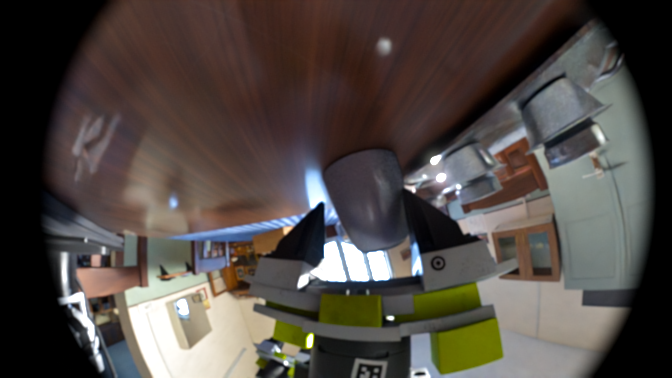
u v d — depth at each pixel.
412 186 0.358
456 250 0.064
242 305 1.820
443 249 0.068
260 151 0.084
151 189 0.062
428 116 0.090
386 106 0.075
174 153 0.050
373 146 0.118
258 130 0.067
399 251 2.784
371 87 0.060
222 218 0.196
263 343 0.216
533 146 0.076
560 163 0.052
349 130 0.091
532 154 0.249
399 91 0.065
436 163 0.202
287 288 0.076
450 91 0.067
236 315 1.591
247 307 1.833
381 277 2.678
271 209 0.223
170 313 0.552
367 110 0.076
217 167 0.080
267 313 0.065
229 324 1.322
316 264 0.103
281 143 0.084
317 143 0.095
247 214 0.213
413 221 0.091
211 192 0.108
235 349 1.116
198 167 0.071
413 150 0.144
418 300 0.060
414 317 0.054
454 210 1.979
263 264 0.092
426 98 0.072
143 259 0.209
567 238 0.351
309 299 0.068
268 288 0.077
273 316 0.064
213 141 0.059
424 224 0.090
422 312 0.055
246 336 1.522
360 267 2.679
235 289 1.684
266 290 0.076
